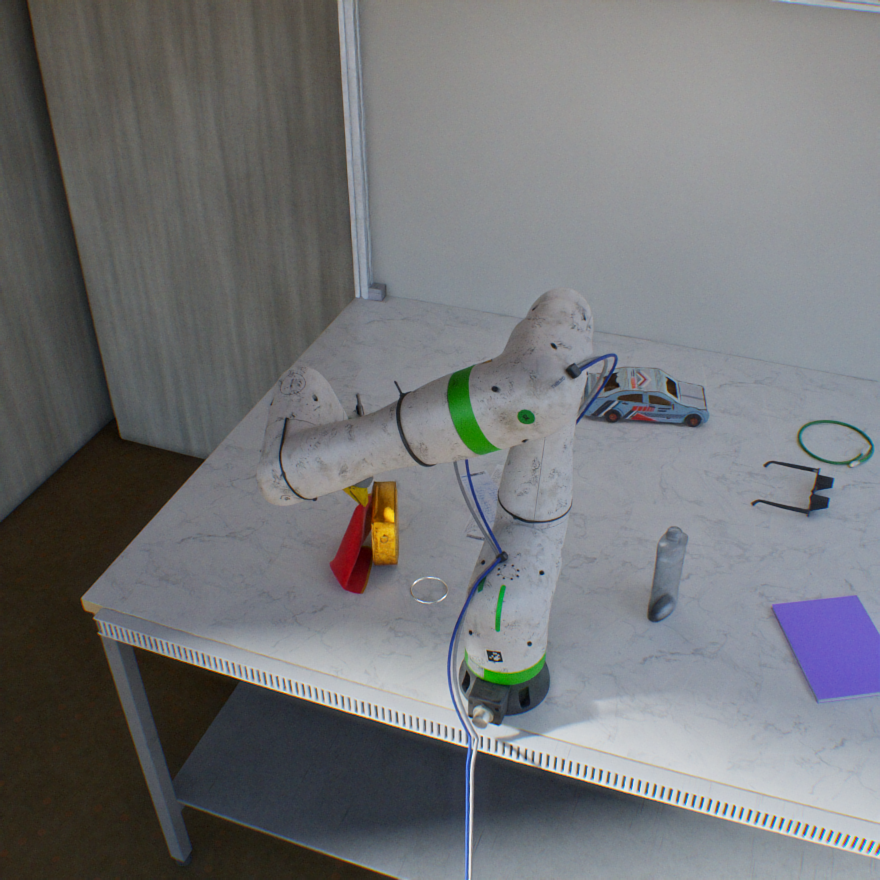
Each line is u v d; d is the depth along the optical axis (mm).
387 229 2769
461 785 2367
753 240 2428
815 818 1519
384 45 2480
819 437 2321
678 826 2267
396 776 2389
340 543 2043
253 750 2450
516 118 2468
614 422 2374
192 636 1843
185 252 3293
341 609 1895
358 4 2438
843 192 2288
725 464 2242
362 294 2878
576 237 2588
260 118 2919
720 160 2350
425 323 2757
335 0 2640
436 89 2498
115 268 3441
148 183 3192
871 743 1627
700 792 1565
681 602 1900
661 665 1776
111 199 3282
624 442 2312
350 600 1913
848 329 2465
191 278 3344
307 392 1633
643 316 2645
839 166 2259
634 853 2213
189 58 2891
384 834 2261
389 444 1465
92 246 3424
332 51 2725
